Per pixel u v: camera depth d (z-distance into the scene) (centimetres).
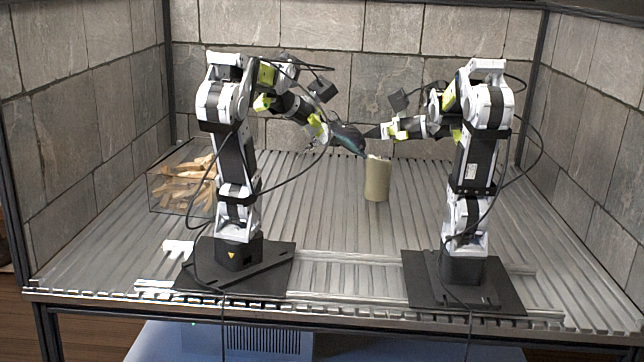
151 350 165.1
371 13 175.5
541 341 106.6
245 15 178.2
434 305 103.2
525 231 141.4
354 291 113.3
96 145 136.4
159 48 176.9
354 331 107.5
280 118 190.7
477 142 100.1
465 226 105.0
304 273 116.9
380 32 177.6
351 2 174.6
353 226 139.6
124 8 147.8
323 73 183.8
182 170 154.6
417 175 177.4
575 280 120.5
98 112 136.3
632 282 113.1
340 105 187.7
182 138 195.8
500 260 120.8
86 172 132.0
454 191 104.2
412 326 105.0
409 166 187.7
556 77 161.7
